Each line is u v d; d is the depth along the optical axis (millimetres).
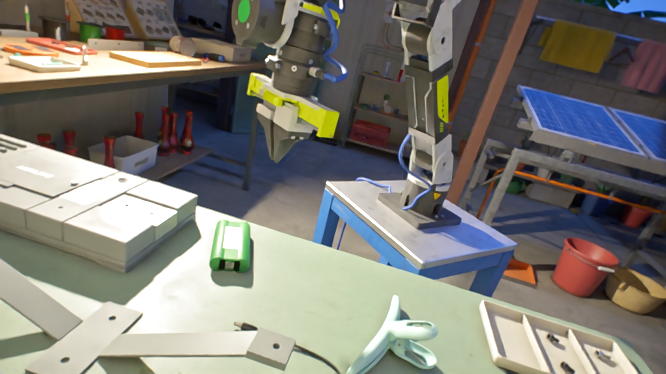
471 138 2219
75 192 531
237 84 3412
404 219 797
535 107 2116
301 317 471
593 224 3553
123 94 2089
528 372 462
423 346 472
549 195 3816
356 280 570
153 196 571
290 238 638
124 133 2189
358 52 3953
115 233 466
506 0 3520
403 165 801
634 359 546
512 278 2223
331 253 624
